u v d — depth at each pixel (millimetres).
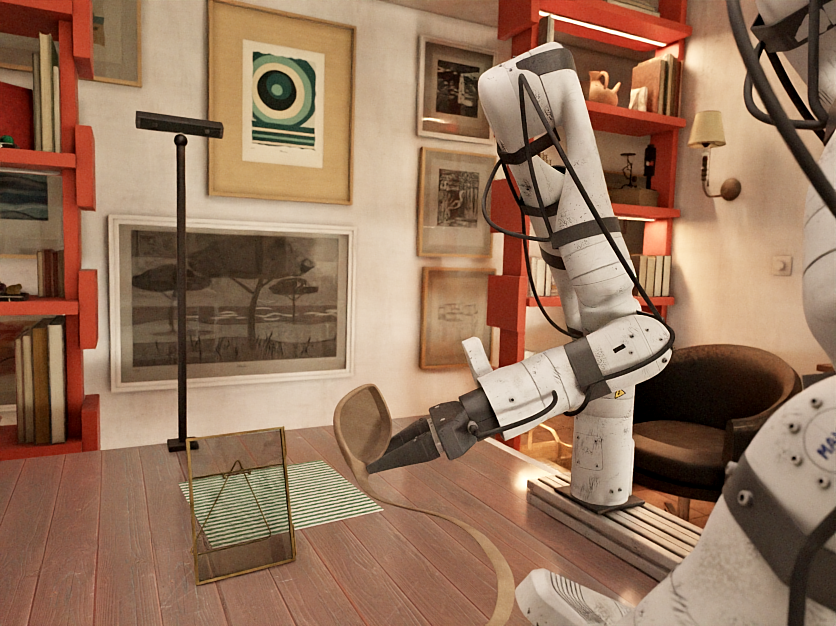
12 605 716
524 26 2607
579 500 964
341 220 3590
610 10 2703
